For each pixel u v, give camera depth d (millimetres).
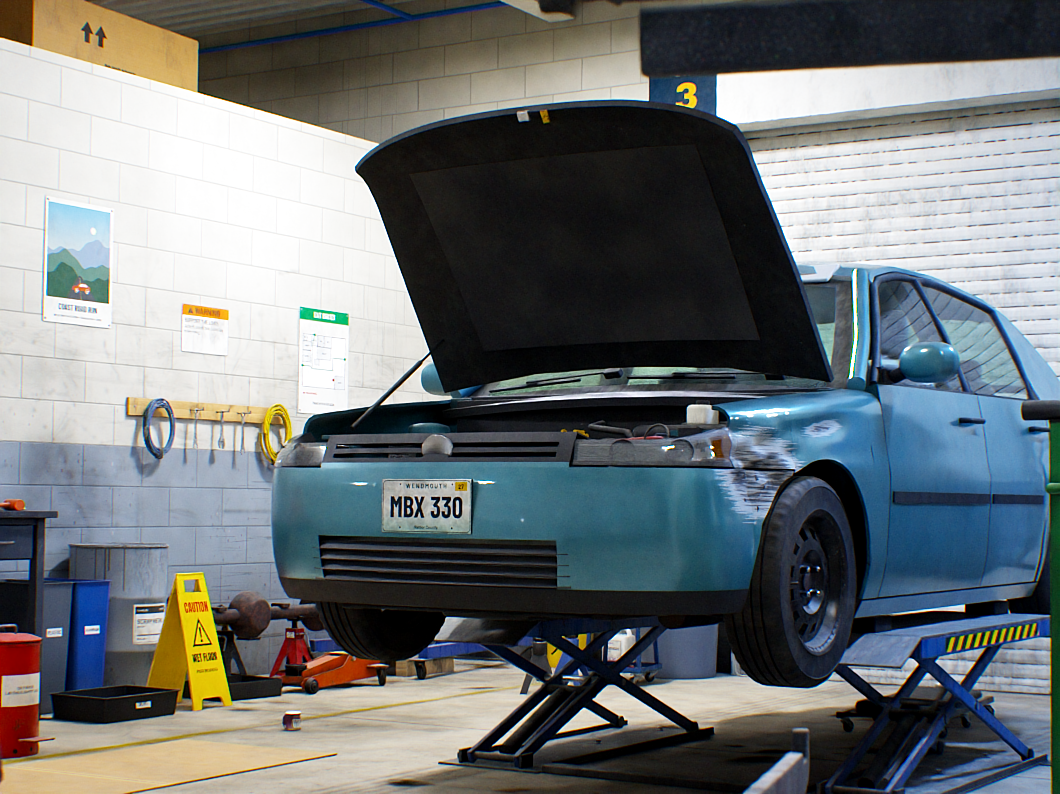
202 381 9783
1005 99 9652
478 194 5987
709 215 5629
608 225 5850
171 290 9597
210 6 12273
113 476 9217
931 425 6224
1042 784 6421
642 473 4955
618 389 6274
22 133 8758
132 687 8401
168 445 9453
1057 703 4006
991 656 6782
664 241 5785
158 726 7806
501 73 11558
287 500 5548
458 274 6222
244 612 9498
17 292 8712
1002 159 9810
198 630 8535
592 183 5773
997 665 9629
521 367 6372
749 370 5932
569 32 11309
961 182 9924
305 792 6086
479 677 10117
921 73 9779
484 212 6025
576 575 4971
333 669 9357
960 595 6525
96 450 9122
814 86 10100
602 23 11188
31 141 8805
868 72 9937
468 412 6505
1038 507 7150
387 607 5457
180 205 9668
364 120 12110
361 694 9171
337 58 12257
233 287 10007
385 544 5260
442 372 6493
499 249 6096
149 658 8702
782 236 5544
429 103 11839
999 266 9775
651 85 10980
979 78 9609
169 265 9589
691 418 5911
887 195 10131
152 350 9469
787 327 5738
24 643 6858
